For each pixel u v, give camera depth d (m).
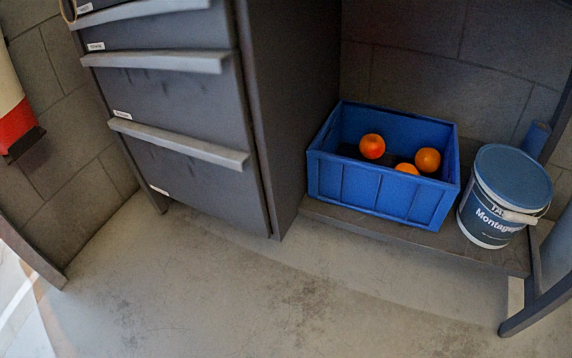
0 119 0.393
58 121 0.664
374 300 0.689
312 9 0.500
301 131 0.621
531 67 0.561
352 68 0.834
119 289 0.720
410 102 0.819
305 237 0.861
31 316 0.591
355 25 0.738
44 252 0.674
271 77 0.434
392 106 0.858
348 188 0.678
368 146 0.796
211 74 0.399
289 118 0.542
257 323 0.659
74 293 0.691
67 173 0.734
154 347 0.595
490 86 0.661
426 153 0.741
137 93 0.519
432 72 0.725
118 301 0.690
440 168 0.767
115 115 0.628
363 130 0.856
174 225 0.913
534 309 0.432
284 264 0.792
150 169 0.728
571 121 0.569
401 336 0.604
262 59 0.394
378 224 0.679
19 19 0.430
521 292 0.626
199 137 0.518
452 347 0.557
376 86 0.838
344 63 0.835
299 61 0.513
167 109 0.506
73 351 0.541
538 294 0.466
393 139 0.828
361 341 0.607
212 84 0.411
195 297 0.715
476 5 0.545
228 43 0.349
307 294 0.718
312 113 0.657
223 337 0.629
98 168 0.851
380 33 0.721
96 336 0.594
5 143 0.424
